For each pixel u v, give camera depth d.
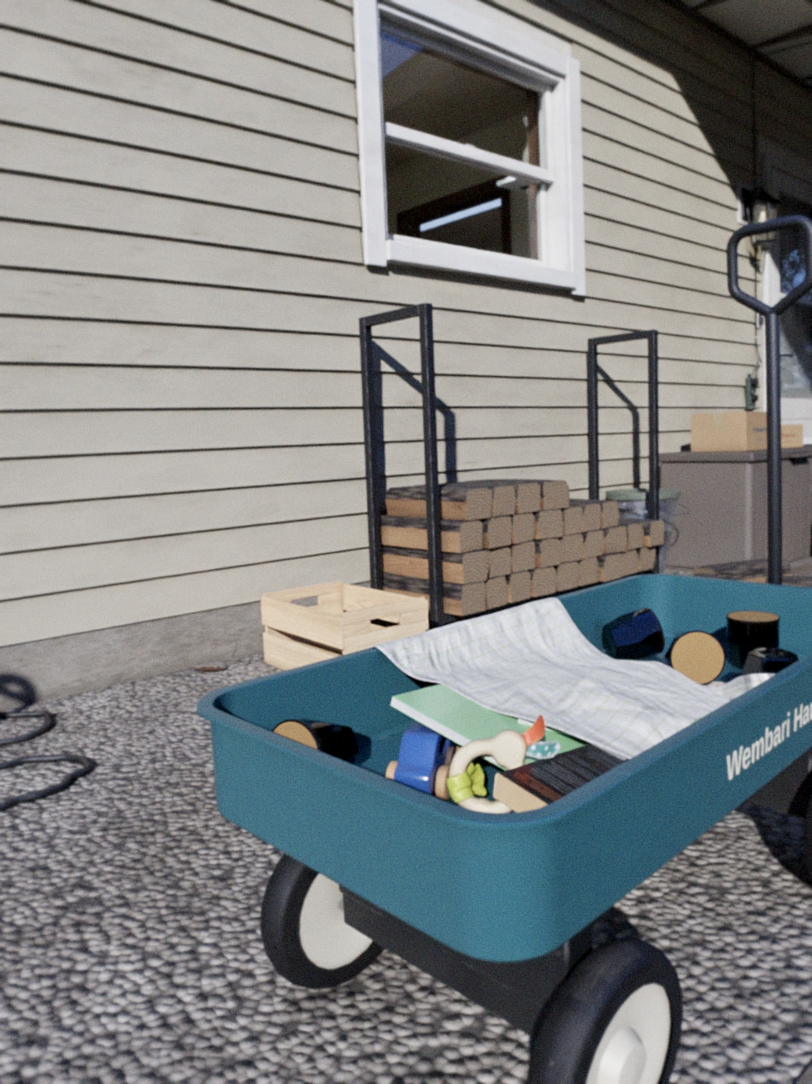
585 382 3.381
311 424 2.491
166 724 1.810
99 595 2.095
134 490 2.131
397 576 2.568
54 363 1.983
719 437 3.523
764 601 1.245
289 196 2.383
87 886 1.132
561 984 0.652
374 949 0.923
